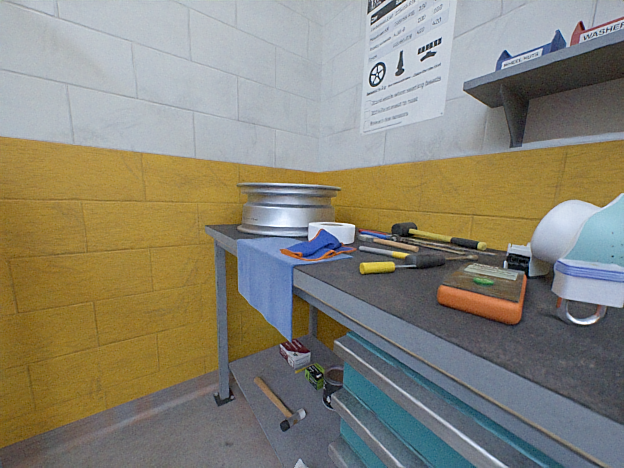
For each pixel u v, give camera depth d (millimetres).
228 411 1190
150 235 1058
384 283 416
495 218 783
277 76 1275
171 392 1211
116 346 1049
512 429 241
